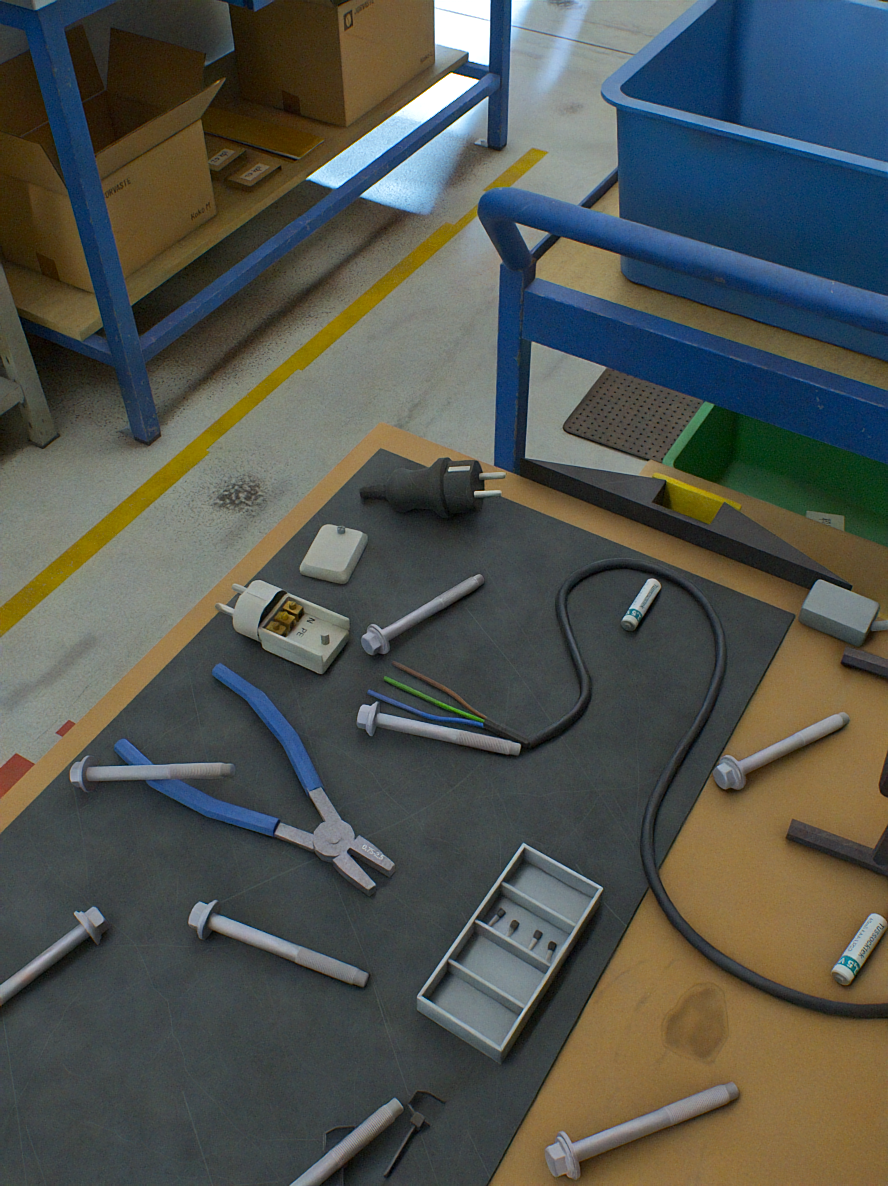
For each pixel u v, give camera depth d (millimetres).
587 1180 539
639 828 662
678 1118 550
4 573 2019
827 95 1089
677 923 617
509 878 637
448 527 827
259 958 611
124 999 596
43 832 662
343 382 2376
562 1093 566
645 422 2278
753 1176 540
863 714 718
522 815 668
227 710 720
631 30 3537
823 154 847
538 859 636
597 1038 584
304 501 850
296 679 736
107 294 1995
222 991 599
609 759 694
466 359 2425
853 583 1358
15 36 2427
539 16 3612
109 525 2097
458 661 745
